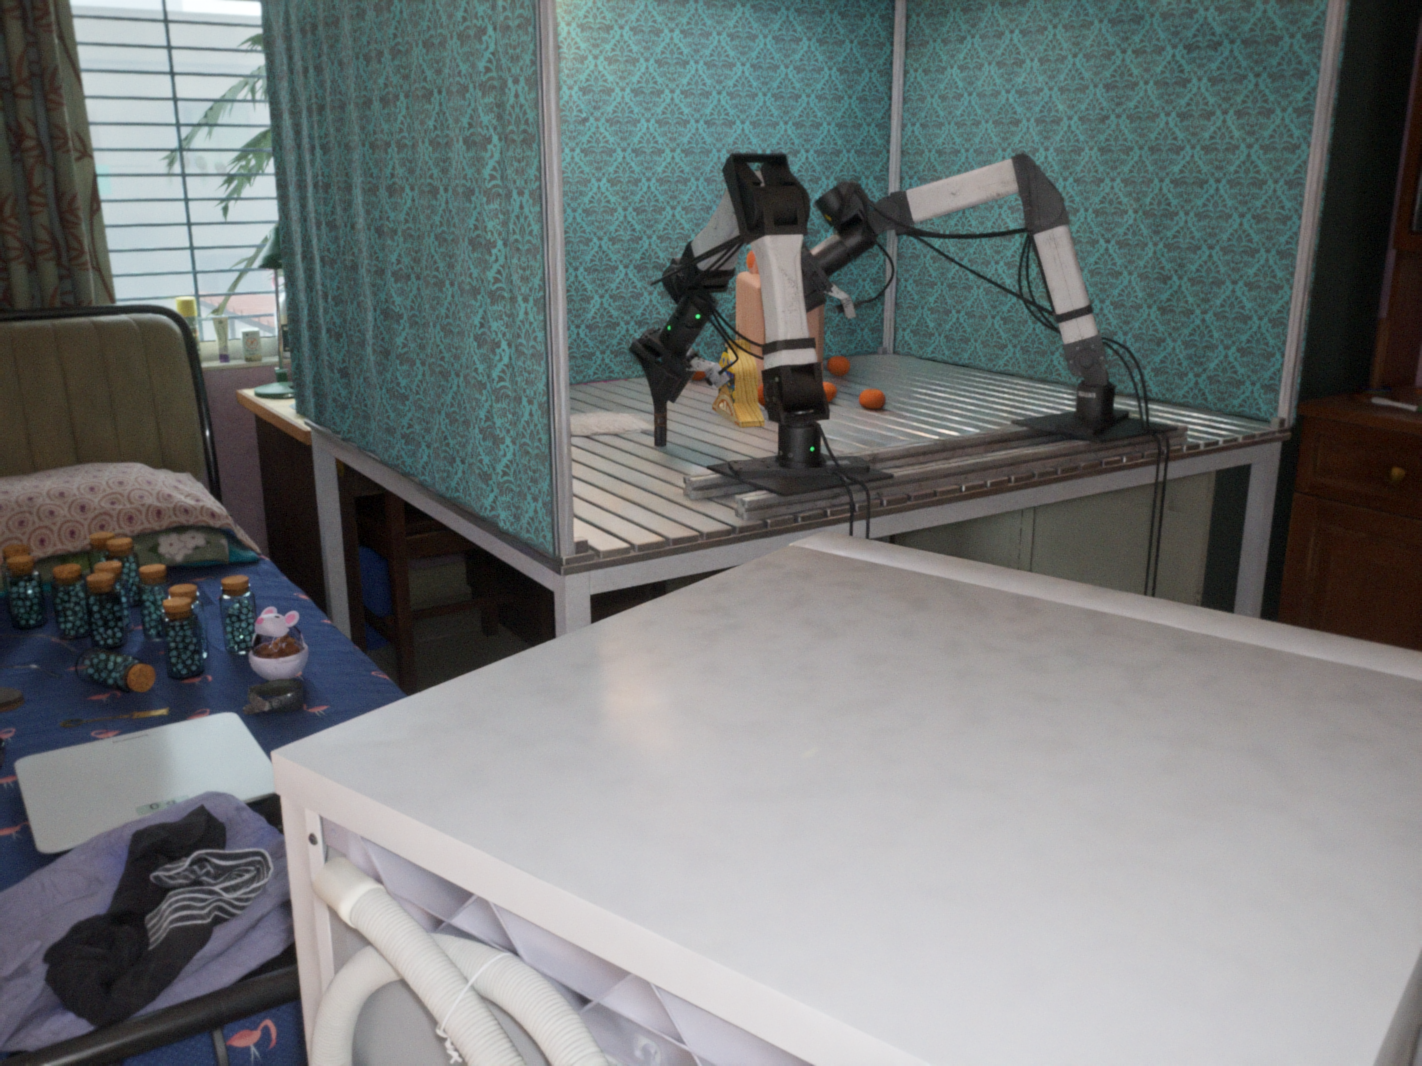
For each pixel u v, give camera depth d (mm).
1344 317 2810
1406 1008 580
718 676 907
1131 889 640
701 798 732
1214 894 635
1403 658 942
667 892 637
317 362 2319
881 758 781
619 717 839
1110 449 2095
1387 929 606
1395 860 666
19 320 2795
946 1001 554
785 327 1806
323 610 2953
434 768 769
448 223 1695
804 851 675
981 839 687
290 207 2321
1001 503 1980
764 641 973
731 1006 581
